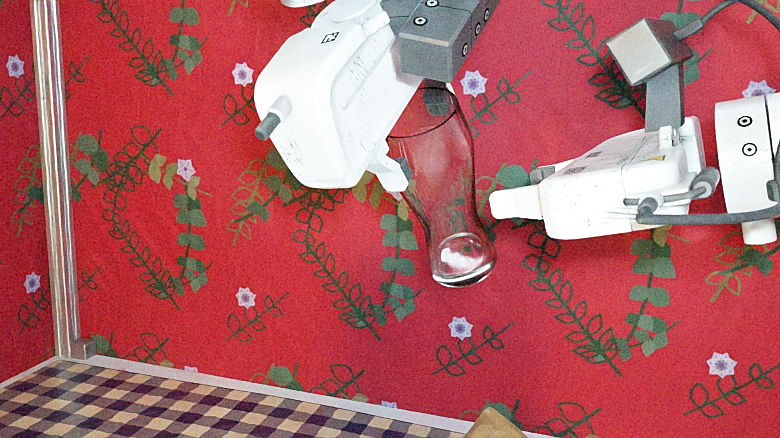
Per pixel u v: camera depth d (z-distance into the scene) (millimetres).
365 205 1009
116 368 1159
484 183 951
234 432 973
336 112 413
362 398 1070
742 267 874
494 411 888
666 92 453
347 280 1040
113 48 1084
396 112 462
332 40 412
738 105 436
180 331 1148
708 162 863
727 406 911
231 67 1031
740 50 829
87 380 1112
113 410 1022
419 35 371
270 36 1003
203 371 1149
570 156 910
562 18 882
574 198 406
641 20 406
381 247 1014
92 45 1095
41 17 1078
